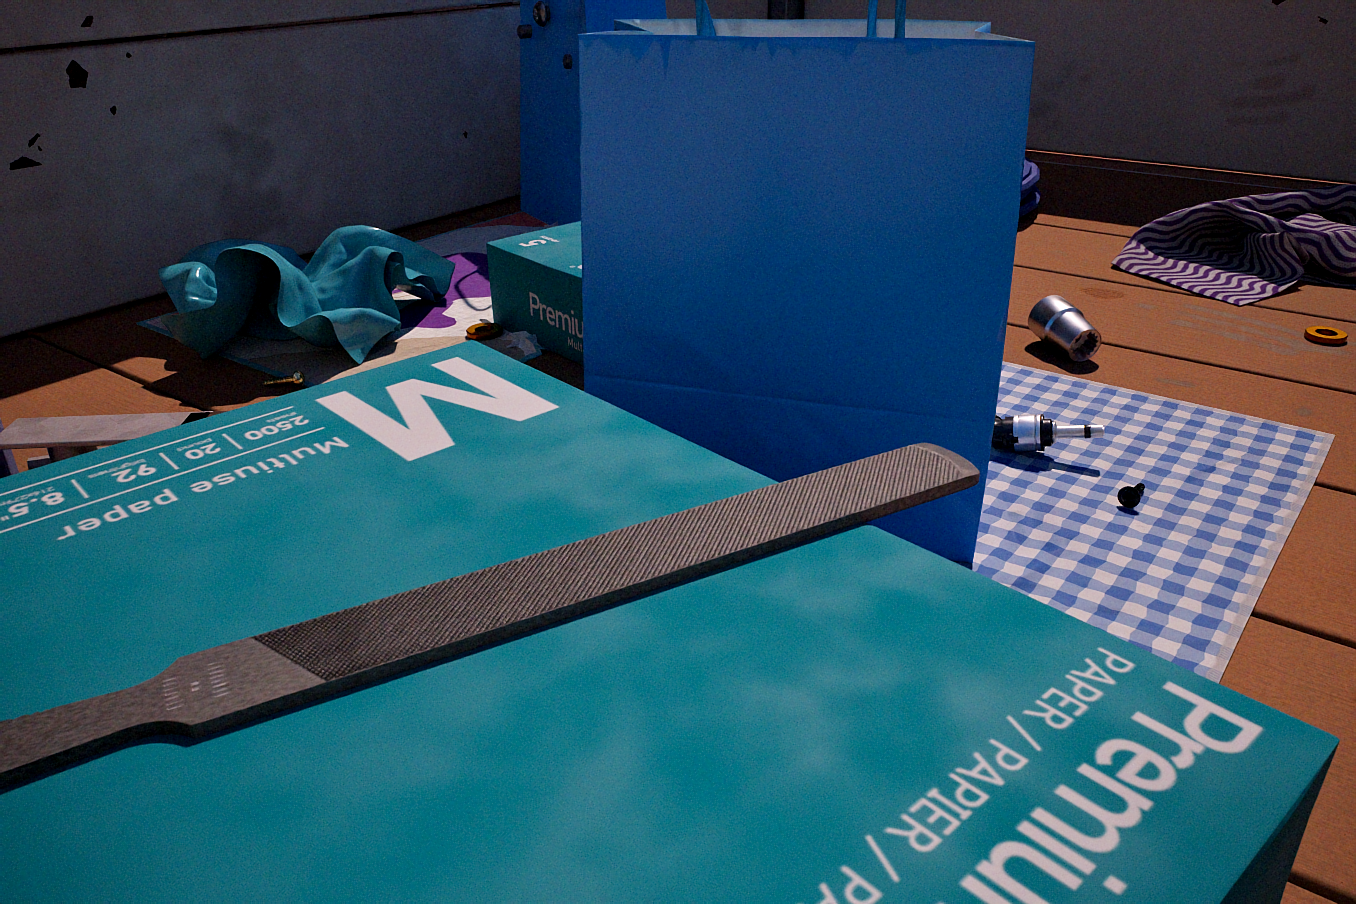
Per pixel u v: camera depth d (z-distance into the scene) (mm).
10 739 198
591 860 174
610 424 326
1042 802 184
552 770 193
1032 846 175
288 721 206
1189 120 1169
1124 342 715
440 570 254
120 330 771
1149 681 213
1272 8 1084
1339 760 361
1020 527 500
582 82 434
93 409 644
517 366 370
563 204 974
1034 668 217
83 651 228
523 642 228
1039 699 208
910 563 253
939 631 229
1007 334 733
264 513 280
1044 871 171
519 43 1058
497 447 313
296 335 737
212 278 737
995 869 171
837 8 1369
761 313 448
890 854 174
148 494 291
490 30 1024
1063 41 1218
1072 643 224
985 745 197
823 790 187
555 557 252
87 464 307
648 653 223
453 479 295
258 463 306
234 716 204
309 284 706
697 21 414
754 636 228
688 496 284
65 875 173
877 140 410
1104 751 195
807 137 416
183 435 324
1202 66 1142
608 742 199
